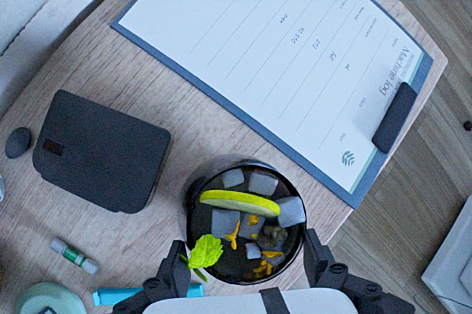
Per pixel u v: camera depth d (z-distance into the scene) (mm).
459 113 1229
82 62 268
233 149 290
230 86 285
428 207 1197
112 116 239
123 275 275
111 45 272
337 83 301
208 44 282
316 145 298
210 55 282
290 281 299
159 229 280
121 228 275
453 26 1234
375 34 309
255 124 290
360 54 305
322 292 126
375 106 308
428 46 326
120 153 239
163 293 147
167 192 281
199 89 282
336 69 301
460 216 1163
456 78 1228
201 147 285
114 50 272
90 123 238
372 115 307
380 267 1160
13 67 236
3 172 256
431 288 1122
